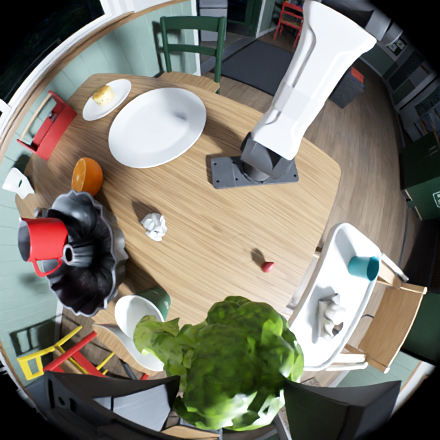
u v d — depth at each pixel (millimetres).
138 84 395
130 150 353
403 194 1170
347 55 54
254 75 1283
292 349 84
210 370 56
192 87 391
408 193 1052
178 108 371
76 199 275
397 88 1126
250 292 327
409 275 1049
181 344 124
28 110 237
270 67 1320
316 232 345
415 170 881
